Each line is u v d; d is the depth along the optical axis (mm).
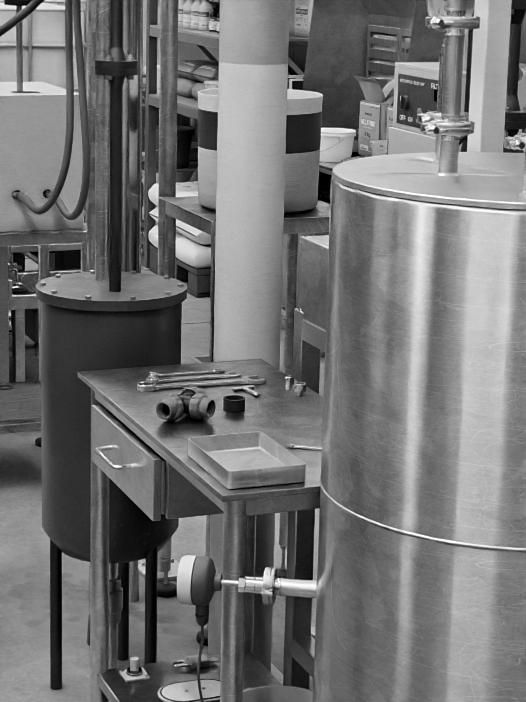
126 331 3982
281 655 4537
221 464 3146
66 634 4637
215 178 4453
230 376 3774
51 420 4092
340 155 7559
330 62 8164
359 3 8152
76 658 4484
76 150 5606
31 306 6477
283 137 3970
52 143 5570
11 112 5497
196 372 3801
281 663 4487
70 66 5236
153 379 3708
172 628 4696
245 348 4035
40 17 6793
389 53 7984
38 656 4490
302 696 3414
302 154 4439
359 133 7757
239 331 4027
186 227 9142
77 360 4004
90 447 4043
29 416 5816
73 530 4105
